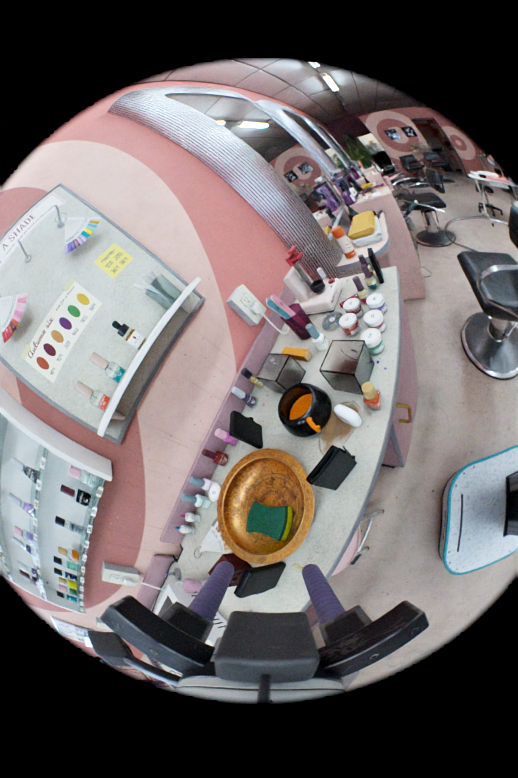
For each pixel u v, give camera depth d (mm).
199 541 415
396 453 591
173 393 480
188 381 507
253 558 267
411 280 1148
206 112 242
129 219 342
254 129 421
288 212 611
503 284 324
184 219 450
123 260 350
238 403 587
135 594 310
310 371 503
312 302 580
